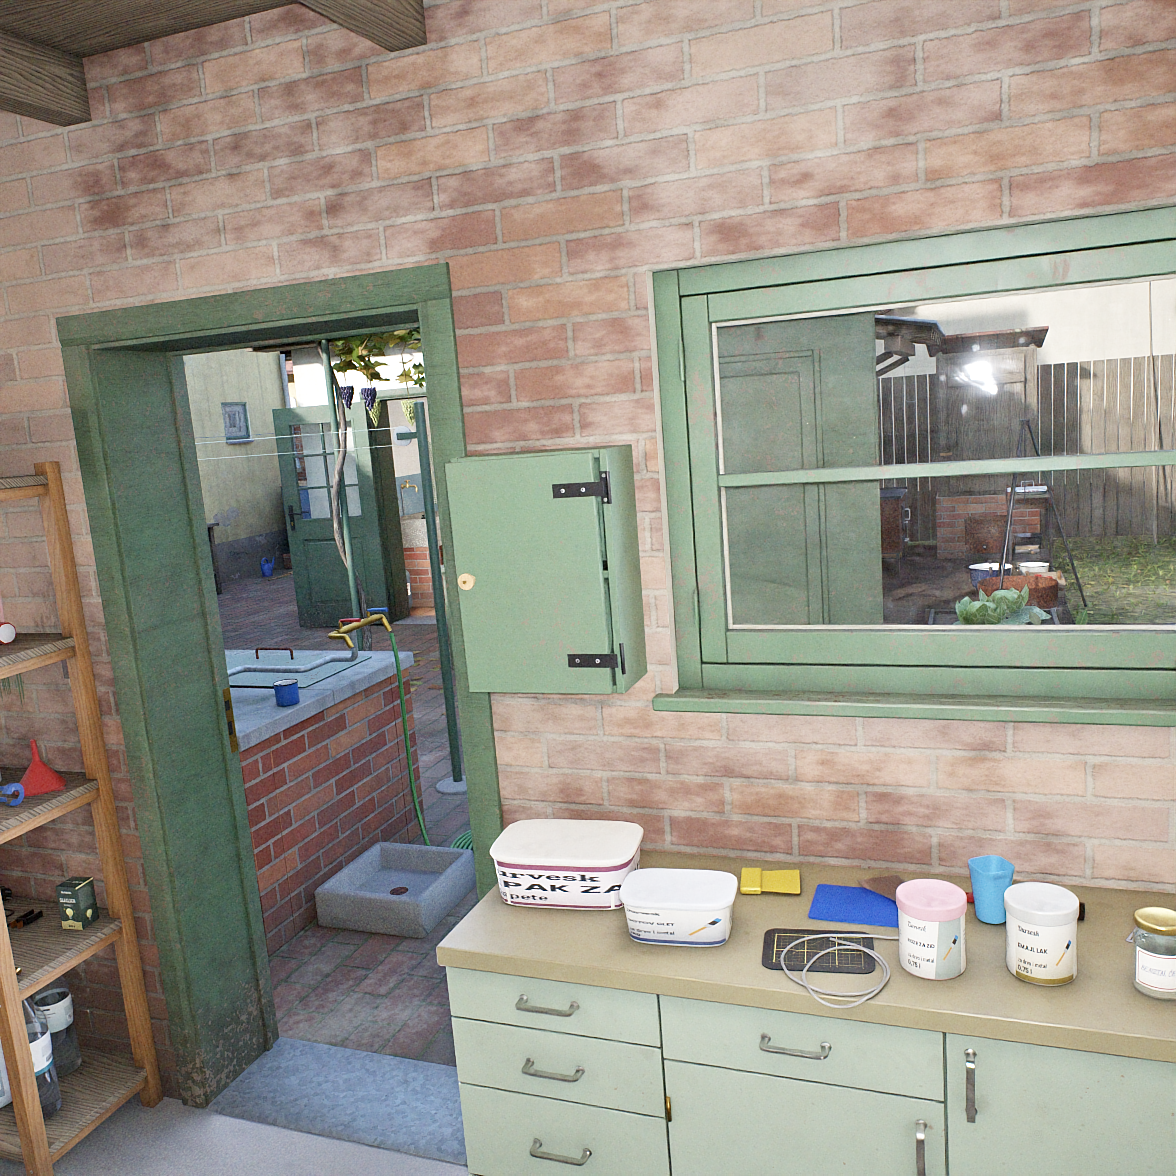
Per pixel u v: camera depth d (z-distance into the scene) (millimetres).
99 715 2630
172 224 2290
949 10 1689
